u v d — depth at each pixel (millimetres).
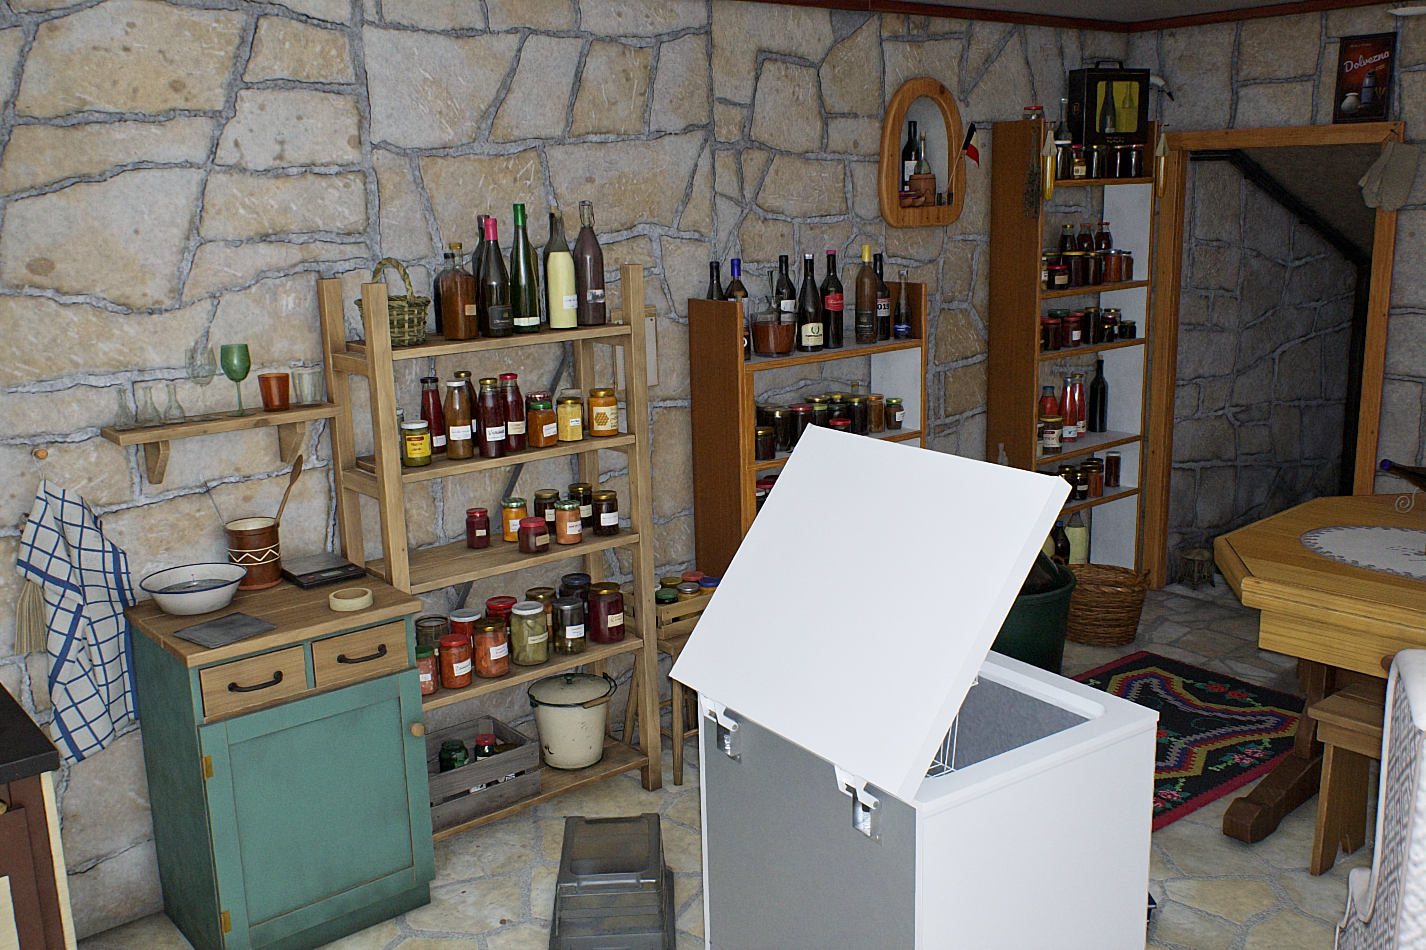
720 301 3904
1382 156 4537
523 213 3353
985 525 2103
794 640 2271
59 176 2876
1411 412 4653
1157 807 3652
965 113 4717
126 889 3209
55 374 2932
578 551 3541
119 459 3045
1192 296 5398
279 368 3257
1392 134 4532
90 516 2967
